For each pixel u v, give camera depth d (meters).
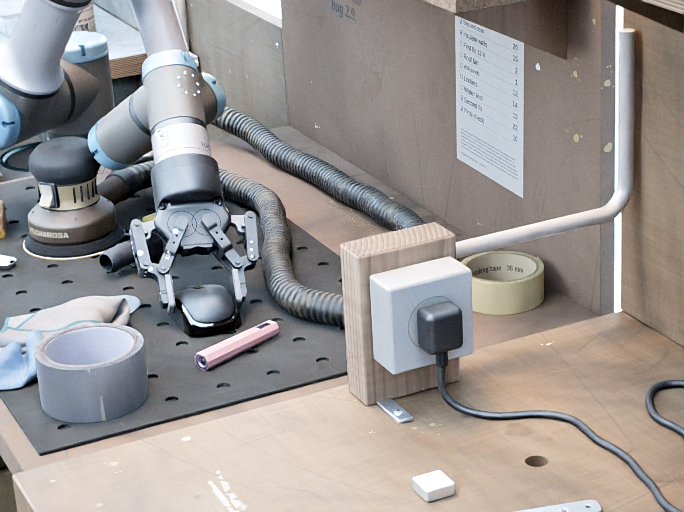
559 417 1.480
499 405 1.516
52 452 1.529
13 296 1.868
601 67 1.637
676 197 1.562
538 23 1.660
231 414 1.581
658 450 1.424
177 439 1.490
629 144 1.591
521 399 1.525
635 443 1.437
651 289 1.634
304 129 2.362
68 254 1.961
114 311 1.762
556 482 1.384
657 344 1.616
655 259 1.616
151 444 1.484
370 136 2.164
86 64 2.074
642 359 1.587
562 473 1.397
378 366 1.518
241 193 2.078
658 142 1.569
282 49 2.373
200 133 1.825
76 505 1.393
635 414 1.486
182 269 1.914
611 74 1.645
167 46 1.961
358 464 1.430
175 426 1.565
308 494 1.388
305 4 2.264
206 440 1.486
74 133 2.102
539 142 1.775
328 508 1.365
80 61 2.069
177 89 1.836
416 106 2.024
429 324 1.445
